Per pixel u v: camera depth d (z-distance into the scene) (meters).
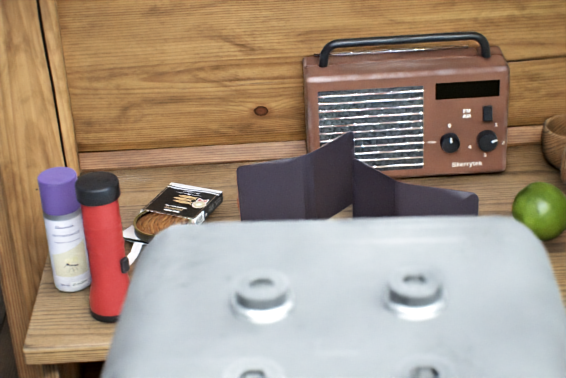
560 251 1.531
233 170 1.773
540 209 1.511
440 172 1.710
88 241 1.399
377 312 0.239
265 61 1.727
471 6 1.700
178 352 0.230
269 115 1.767
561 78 1.757
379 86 1.644
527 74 1.752
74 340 1.409
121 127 1.767
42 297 1.494
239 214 1.656
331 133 1.672
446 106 1.662
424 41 1.654
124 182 1.756
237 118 1.767
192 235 0.270
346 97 1.649
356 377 0.221
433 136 1.683
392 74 1.639
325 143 1.680
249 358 0.227
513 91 1.764
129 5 1.680
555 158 1.704
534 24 1.716
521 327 0.232
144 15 1.688
